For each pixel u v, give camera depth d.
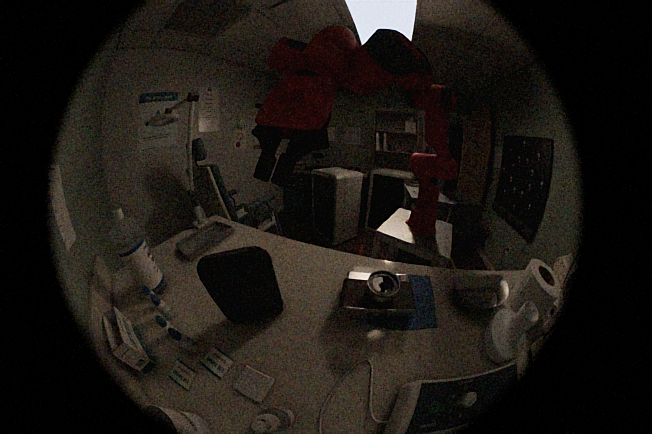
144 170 0.760
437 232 0.649
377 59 0.164
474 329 0.121
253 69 1.562
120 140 0.462
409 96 0.426
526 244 0.452
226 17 0.449
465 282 0.217
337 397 0.095
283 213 2.776
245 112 1.717
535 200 0.368
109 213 0.391
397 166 2.477
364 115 2.394
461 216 1.231
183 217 1.214
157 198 0.925
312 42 0.176
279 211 2.847
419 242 0.594
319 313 0.244
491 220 1.146
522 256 0.474
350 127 2.578
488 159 1.104
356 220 1.875
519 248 0.546
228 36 0.715
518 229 0.594
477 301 0.166
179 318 0.176
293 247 0.441
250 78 1.584
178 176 1.110
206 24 0.431
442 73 1.132
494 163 1.083
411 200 1.026
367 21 0.647
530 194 0.440
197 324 0.181
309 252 0.419
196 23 0.361
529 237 0.412
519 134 0.497
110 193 0.458
